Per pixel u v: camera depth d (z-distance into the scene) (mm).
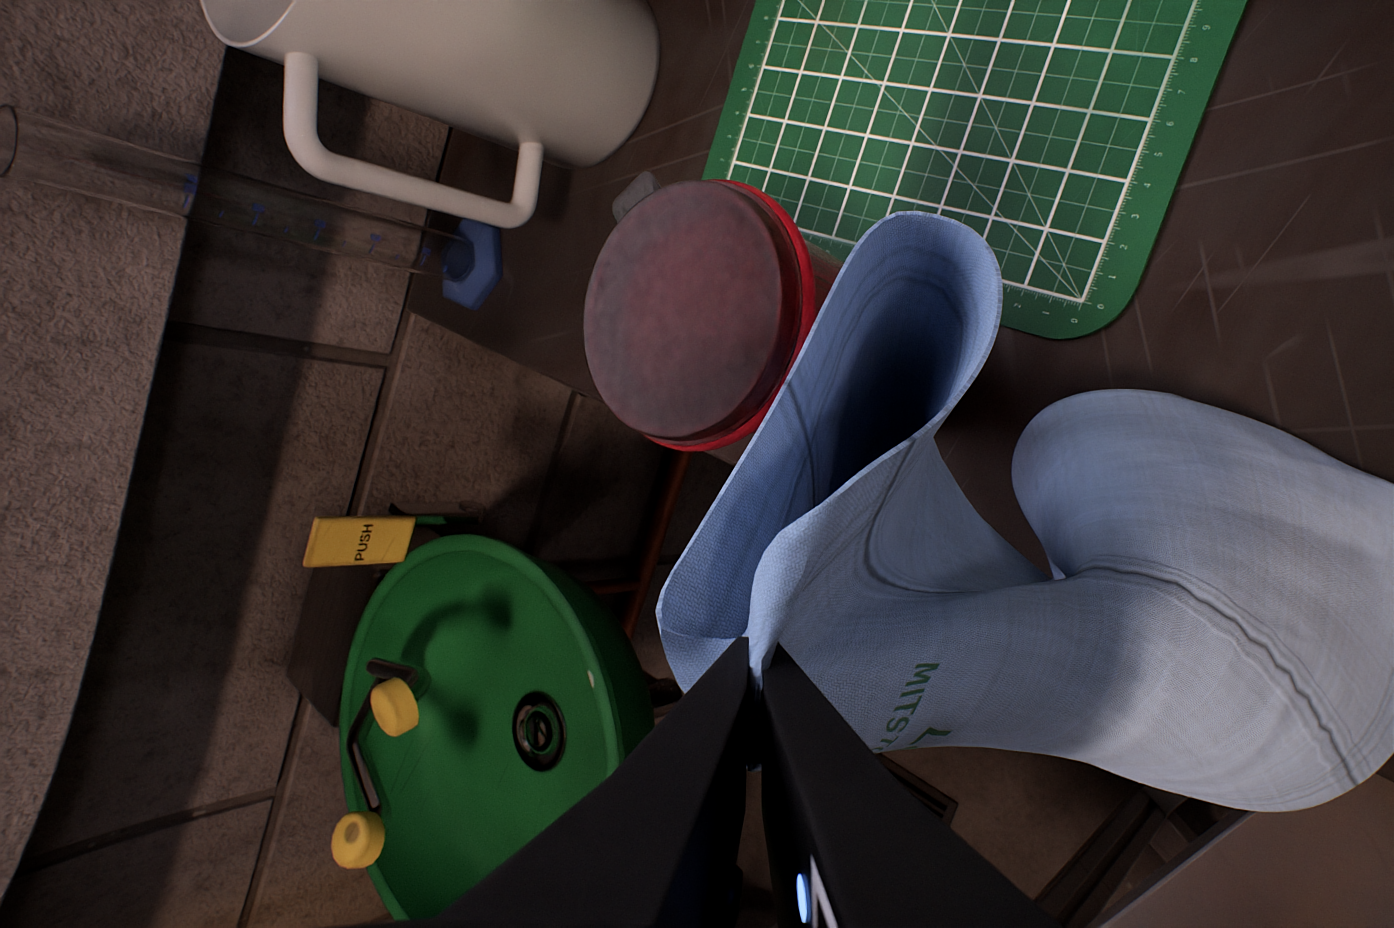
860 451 226
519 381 845
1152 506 247
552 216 568
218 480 663
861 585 155
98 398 503
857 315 176
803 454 160
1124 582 216
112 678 654
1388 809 331
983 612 170
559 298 560
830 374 168
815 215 449
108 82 459
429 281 640
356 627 699
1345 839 337
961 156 405
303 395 690
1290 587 246
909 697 147
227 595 699
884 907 68
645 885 71
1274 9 337
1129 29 365
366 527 577
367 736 708
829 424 177
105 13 451
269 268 639
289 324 663
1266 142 336
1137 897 379
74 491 510
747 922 1464
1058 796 1191
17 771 546
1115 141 366
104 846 699
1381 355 311
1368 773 273
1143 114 360
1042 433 318
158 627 666
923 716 152
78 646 542
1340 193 321
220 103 579
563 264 559
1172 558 228
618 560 1050
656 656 1179
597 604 607
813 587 133
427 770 726
